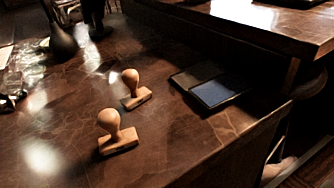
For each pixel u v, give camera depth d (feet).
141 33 2.208
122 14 2.907
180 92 1.293
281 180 3.281
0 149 1.121
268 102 1.112
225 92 1.161
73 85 1.549
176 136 1.017
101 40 2.214
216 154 0.930
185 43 1.839
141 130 1.083
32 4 19.541
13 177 0.962
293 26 1.079
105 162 0.955
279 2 1.407
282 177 3.316
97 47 2.074
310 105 3.516
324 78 1.931
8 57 2.204
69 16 5.377
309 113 3.597
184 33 1.783
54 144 1.093
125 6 2.769
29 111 1.364
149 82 1.434
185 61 1.594
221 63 1.498
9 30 13.122
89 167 0.946
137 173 0.886
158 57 1.712
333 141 3.697
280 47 1.056
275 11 1.285
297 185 3.190
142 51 1.848
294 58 1.047
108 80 1.534
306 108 3.606
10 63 2.068
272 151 2.860
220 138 0.969
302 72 1.967
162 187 0.827
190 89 1.248
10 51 2.340
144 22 2.441
